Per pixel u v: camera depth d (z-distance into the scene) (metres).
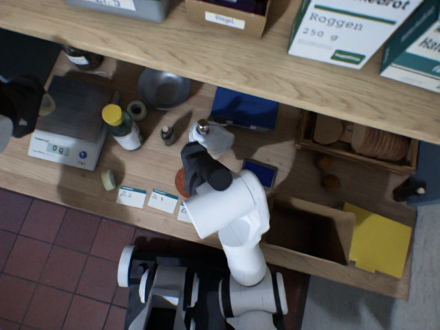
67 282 1.542
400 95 0.487
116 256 1.586
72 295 1.528
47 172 0.826
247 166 0.843
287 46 0.501
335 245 0.646
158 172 0.841
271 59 0.493
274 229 0.815
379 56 0.504
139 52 0.485
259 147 0.874
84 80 0.902
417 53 0.427
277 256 0.798
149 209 0.814
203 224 0.432
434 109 0.483
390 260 0.740
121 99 0.892
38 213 1.623
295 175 0.857
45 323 1.489
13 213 1.617
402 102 0.484
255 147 0.873
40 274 1.546
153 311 0.929
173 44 0.492
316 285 1.398
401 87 0.491
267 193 0.840
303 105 0.485
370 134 0.802
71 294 1.529
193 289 0.997
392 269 0.735
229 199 0.441
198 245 1.619
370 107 0.479
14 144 0.842
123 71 0.916
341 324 1.087
